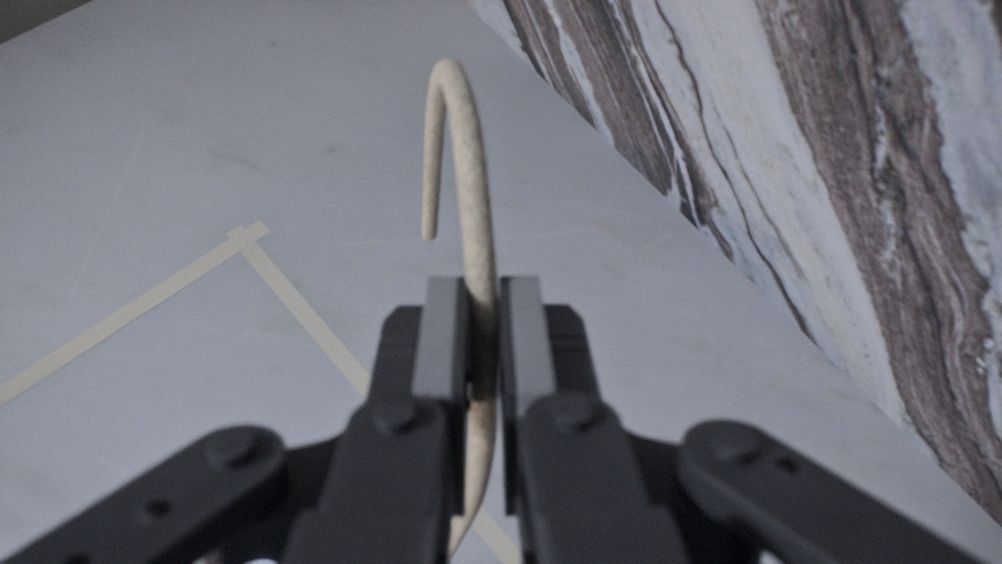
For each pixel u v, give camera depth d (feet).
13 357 1.733
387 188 2.015
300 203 1.970
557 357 0.377
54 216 1.883
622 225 2.045
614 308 1.943
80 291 1.813
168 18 2.164
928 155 1.388
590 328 1.914
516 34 2.191
